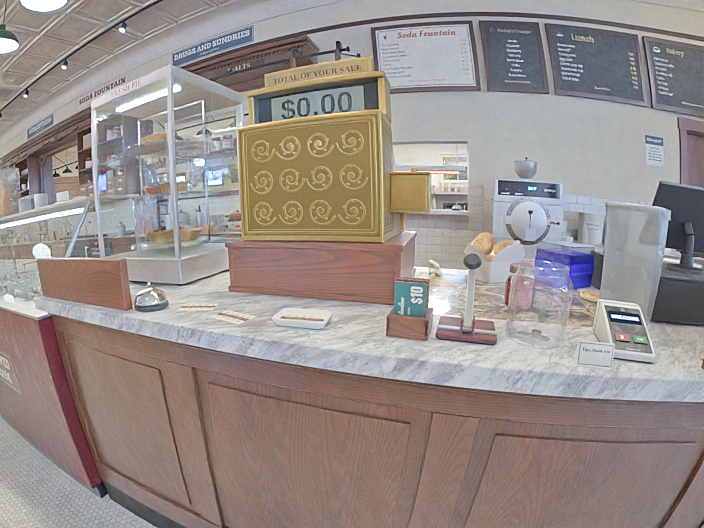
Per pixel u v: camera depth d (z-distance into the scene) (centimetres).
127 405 93.5
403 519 63.3
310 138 74.0
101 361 93.9
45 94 464.5
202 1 294.4
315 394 64.7
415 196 75.9
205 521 92.9
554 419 44.9
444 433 54.2
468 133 269.0
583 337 48.7
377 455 61.5
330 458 66.4
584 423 42.5
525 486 49.6
